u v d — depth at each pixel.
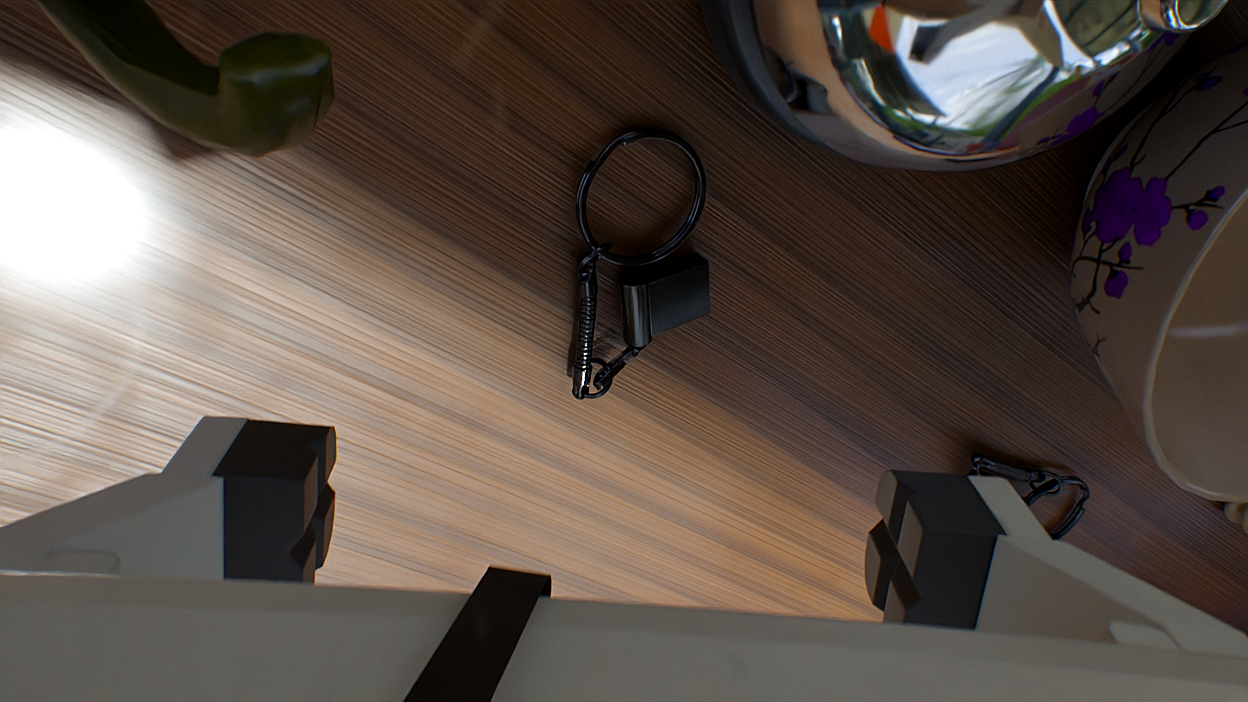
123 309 0.182
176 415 0.195
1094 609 0.121
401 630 0.087
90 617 0.086
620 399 0.231
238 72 0.094
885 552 0.145
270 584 0.093
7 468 0.189
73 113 0.165
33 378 0.183
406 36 0.176
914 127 0.173
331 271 0.192
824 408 0.256
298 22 0.170
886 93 0.168
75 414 0.188
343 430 0.209
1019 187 0.243
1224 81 0.212
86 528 0.111
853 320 0.245
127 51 0.107
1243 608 0.375
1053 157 0.242
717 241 0.220
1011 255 0.253
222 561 0.127
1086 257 0.228
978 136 0.175
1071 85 0.168
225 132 0.102
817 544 0.280
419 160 0.187
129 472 0.197
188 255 0.181
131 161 0.171
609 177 0.203
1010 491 0.141
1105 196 0.223
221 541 0.126
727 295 0.228
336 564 0.225
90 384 0.186
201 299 0.186
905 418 0.268
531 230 0.202
